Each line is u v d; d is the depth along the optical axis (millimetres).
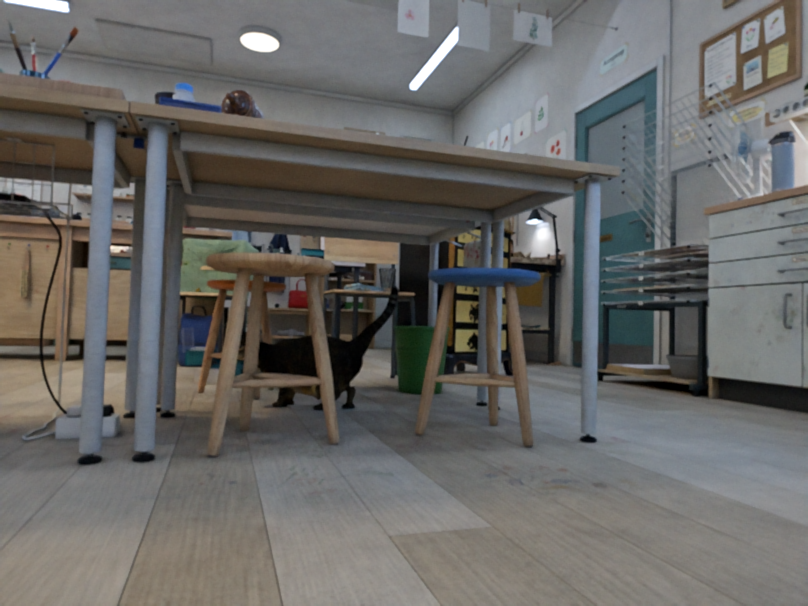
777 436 1660
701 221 3326
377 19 4982
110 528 794
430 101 6782
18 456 1176
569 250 4565
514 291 1473
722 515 928
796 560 752
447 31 5151
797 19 2793
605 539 807
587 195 1522
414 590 636
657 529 854
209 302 3862
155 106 1154
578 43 4580
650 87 3779
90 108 1122
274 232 2403
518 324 1455
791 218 2205
